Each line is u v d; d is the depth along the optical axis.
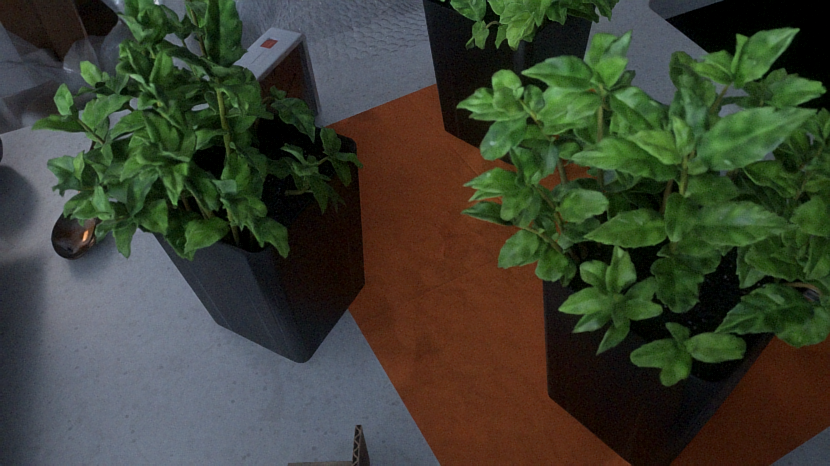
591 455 0.410
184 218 0.365
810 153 0.333
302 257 0.399
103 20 1.746
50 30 1.330
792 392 0.427
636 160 0.271
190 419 0.444
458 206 0.550
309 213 0.387
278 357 0.470
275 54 0.551
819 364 0.438
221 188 0.307
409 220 0.544
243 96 0.312
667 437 0.349
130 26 0.332
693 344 0.296
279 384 0.456
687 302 0.323
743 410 0.422
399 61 0.684
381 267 0.515
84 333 0.495
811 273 0.318
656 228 0.314
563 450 0.413
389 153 0.596
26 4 1.425
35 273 0.535
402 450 0.421
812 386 0.429
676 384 0.311
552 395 0.429
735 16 0.789
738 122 0.262
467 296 0.492
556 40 0.502
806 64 0.893
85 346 0.487
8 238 0.562
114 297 0.514
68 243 0.547
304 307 0.427
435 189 0.564
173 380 0.464
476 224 0.536
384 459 0.418
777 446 0.406
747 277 0.333
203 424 0.441
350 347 0.471
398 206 0.554
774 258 0.318
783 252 0.317
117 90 0.397
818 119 0.291
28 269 0.539
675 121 0.271
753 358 0.342
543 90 0.530
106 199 0.321
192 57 0.332
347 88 0.661
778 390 0.429
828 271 0.316
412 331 0.476
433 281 0.503
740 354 0.298
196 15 0.425
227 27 0.342
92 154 0.356
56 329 0.499
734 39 0.804
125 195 0.349
